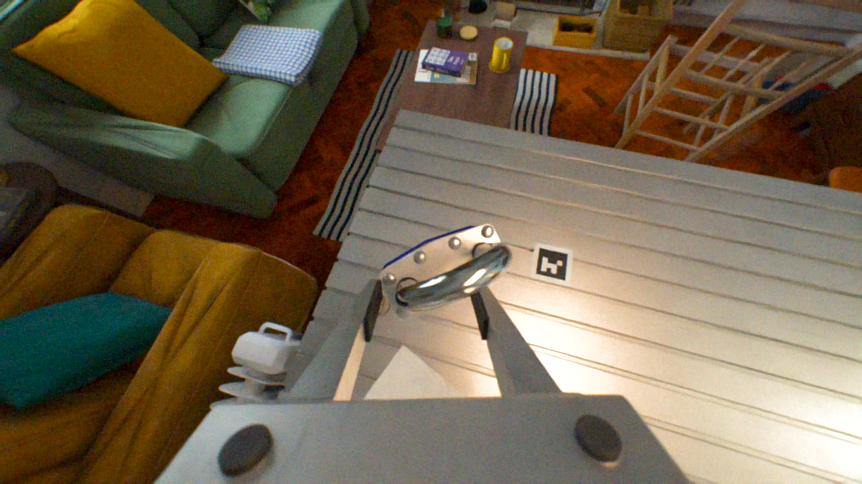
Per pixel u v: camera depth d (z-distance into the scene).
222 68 1.280
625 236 0.529
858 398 0.429
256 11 1.378
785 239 0.516
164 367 0.692
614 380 0.442
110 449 0.632
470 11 2.041
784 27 1.847
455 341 0.471
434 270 0.137
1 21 0.873
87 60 0.948
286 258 1.426
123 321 0.739
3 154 1.084
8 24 0.880
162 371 0.689
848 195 0.544
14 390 0.563
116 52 0.989
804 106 1.574
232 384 0.700
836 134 1.384
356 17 1.698
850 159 1.308
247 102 1.230
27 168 0.985
